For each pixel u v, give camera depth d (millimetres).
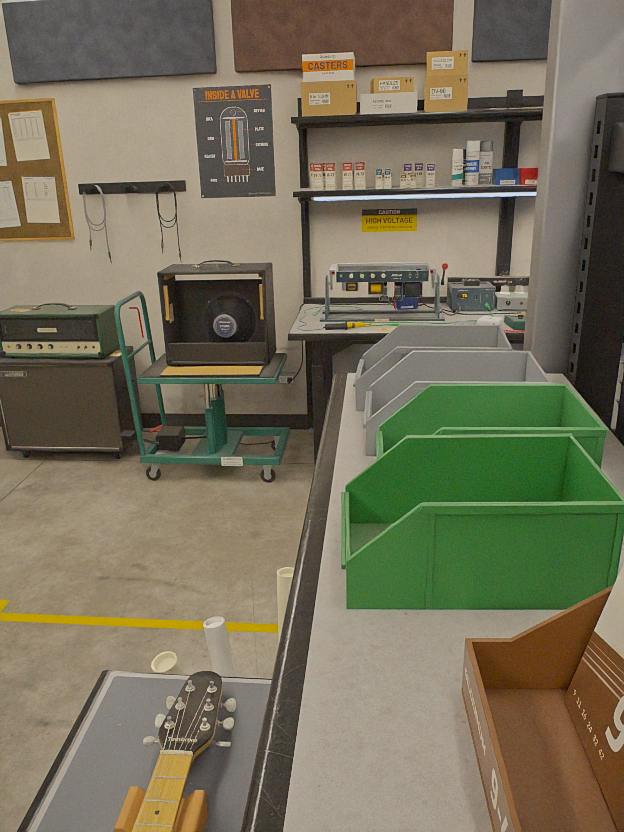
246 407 4175
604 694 307
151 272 3928
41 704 2103
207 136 3627
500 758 276
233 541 2980
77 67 3515
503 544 404
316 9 3313
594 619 335
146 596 2619
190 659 2278
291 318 3945
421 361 709
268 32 3370
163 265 3906
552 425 605
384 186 3319
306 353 3950
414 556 410
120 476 3635
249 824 292
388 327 3234
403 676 370
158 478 3566
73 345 3597
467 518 399
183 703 995
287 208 3723
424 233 3699
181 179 3723
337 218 3716
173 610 2532
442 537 405
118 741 981
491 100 3385
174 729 946
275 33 3368
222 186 3713
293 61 3406
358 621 415
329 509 549
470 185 3289
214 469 3683
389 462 500
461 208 3634
